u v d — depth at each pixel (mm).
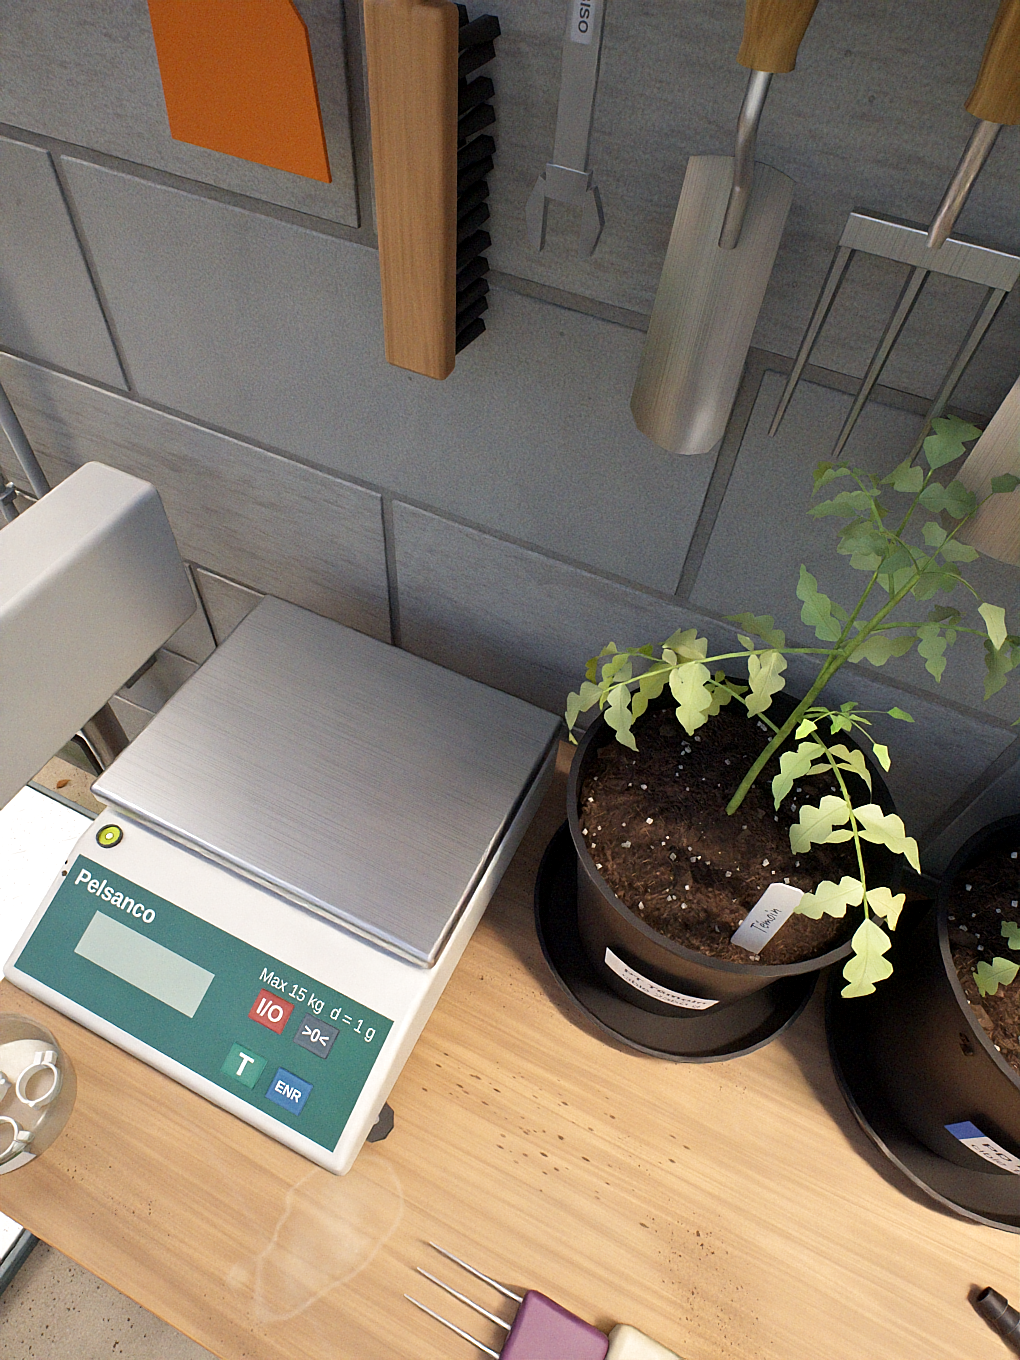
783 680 399
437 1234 548
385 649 692
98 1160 562
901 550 359
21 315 721
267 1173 563
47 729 663
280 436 686
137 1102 584
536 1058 616
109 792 600
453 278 449
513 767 631
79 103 541
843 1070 620
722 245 387
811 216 404
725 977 496
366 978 564
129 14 483
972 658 545
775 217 367
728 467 526
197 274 601
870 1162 588
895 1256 555
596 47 339
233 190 537
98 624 671
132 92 518
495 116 435
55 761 1647
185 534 856
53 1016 615
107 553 650
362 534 730
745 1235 557
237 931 580
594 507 593
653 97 398
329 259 542
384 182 414
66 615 635
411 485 659
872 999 629
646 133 410
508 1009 636
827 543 531
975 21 331
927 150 366
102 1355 1115
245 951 575
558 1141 584
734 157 364
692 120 397
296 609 713
